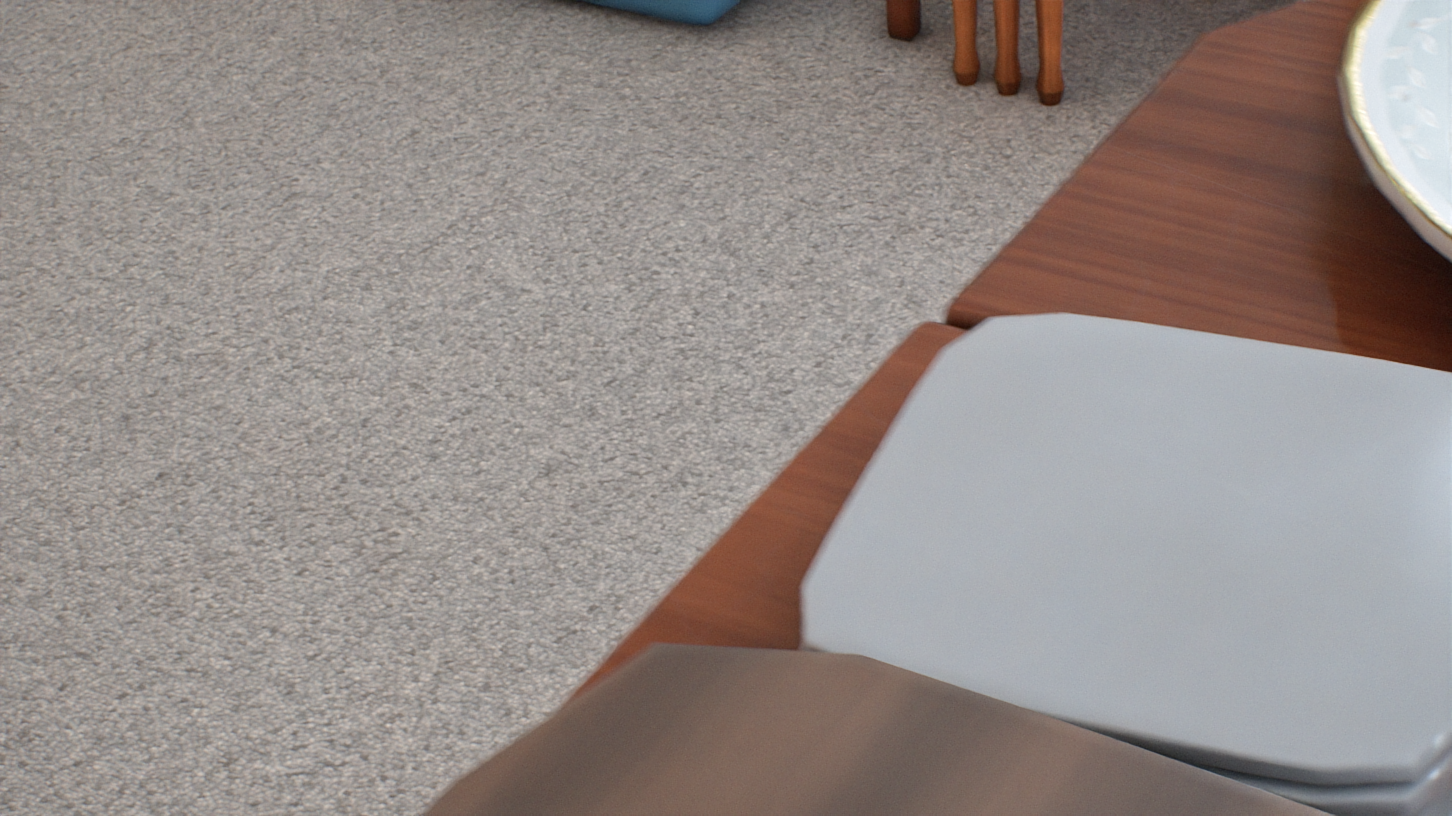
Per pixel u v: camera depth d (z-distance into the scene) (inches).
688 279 75.26
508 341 73.46
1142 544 16.38
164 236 79.15
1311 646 15.54
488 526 67.01
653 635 17.58
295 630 64.35
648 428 69.80
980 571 16.29
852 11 87.14
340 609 64.85
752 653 15.58
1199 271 20.50
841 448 19.04
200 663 63.63
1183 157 21.85
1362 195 21.20
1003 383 17.81
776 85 83.64
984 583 16.20
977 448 17.27
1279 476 16.81
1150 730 15.12
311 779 60.18
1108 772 14.56
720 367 71.75
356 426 70.82
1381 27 21.35
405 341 73.83
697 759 14.87
